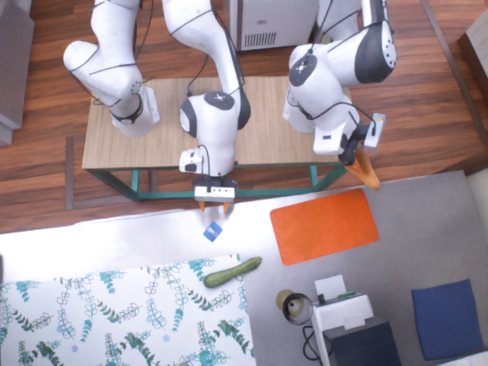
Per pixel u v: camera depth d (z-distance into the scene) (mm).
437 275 826
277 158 1118
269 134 1146
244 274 821
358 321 667
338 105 585
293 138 1143
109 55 755
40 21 2177
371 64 527
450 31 2225
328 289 794
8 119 1763
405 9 2275
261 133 1147
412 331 781
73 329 765
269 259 834
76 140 1888
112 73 769
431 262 837
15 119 1831
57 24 2170
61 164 1839
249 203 879
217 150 651
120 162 1102
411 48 2159
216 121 609
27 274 805
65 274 808
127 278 809
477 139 1950
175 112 1166
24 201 1765
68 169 1830
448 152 1915
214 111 601
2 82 1728
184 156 703
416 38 2189
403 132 1950
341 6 770
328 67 594
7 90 1772
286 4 1705
